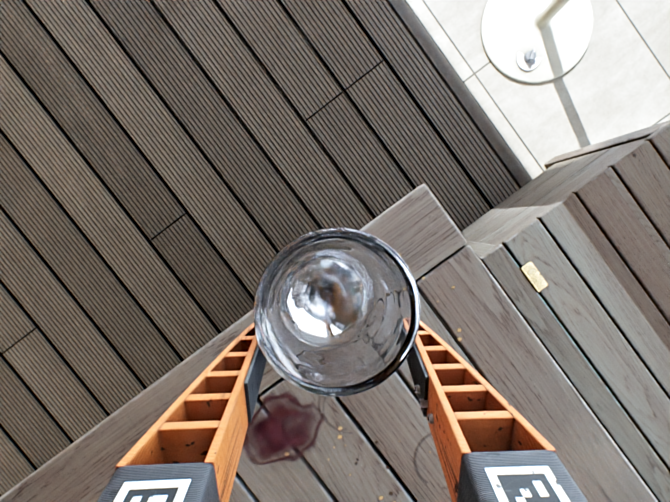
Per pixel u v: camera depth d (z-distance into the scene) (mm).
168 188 1225
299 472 488
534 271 760
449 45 1166
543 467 82
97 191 1222
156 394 484
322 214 1211
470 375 115
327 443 484
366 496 488
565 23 1124
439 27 1163
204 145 1204
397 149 1193
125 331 1255
